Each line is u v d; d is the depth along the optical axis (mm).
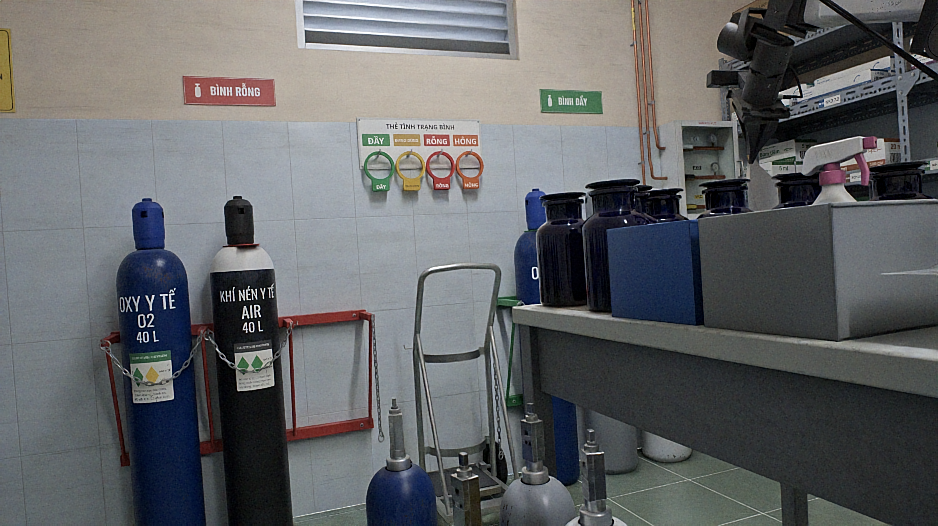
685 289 737
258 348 2192
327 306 2542
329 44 2584
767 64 1007
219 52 2407
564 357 1048
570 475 2623
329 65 2555
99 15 2262
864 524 2089
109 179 2269
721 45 1069
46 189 2198
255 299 2191
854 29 2764
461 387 2742
